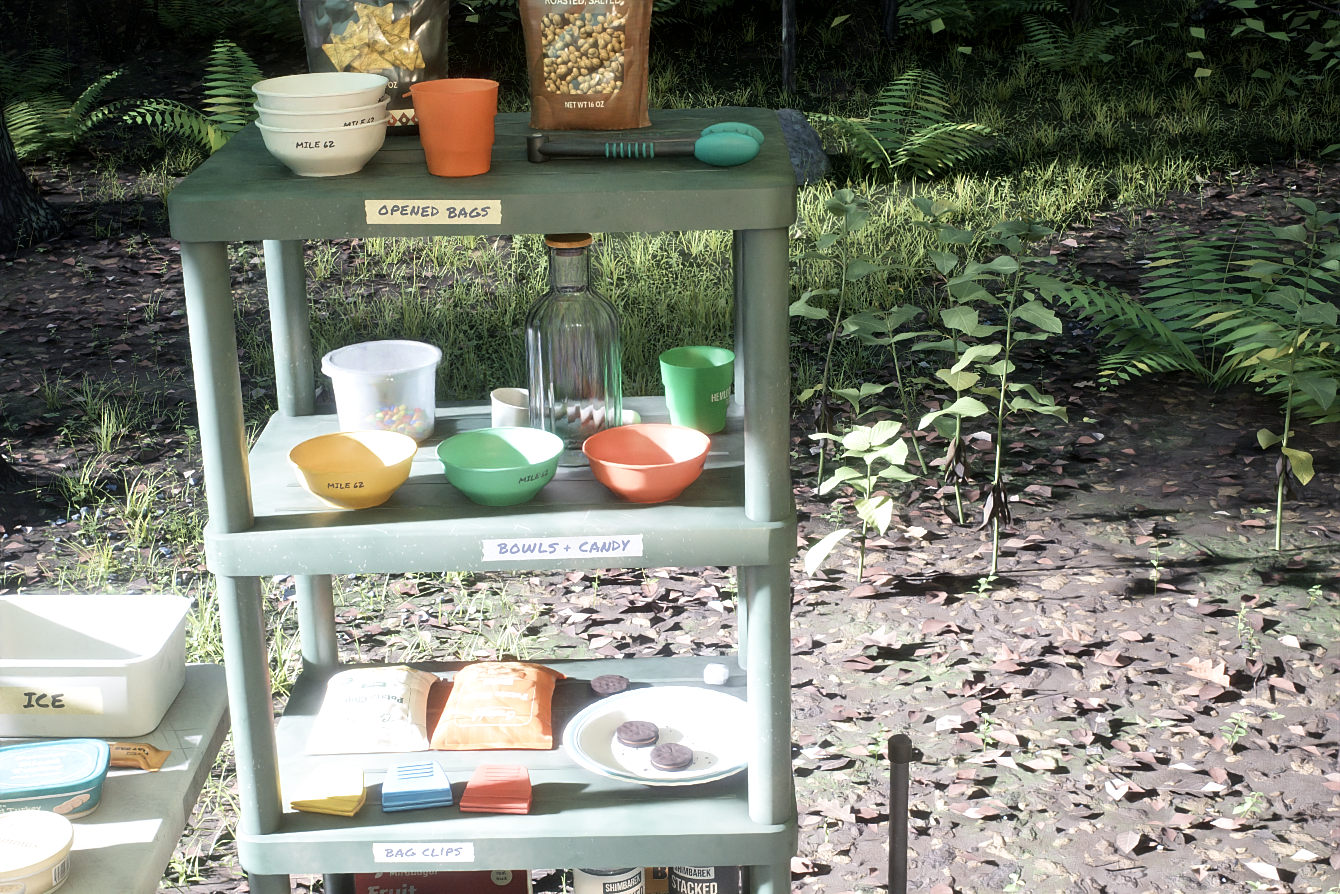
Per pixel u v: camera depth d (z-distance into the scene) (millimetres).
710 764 2061
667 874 2288
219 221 1740
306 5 1954
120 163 8294
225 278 1777
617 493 1894
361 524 1859
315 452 1947
